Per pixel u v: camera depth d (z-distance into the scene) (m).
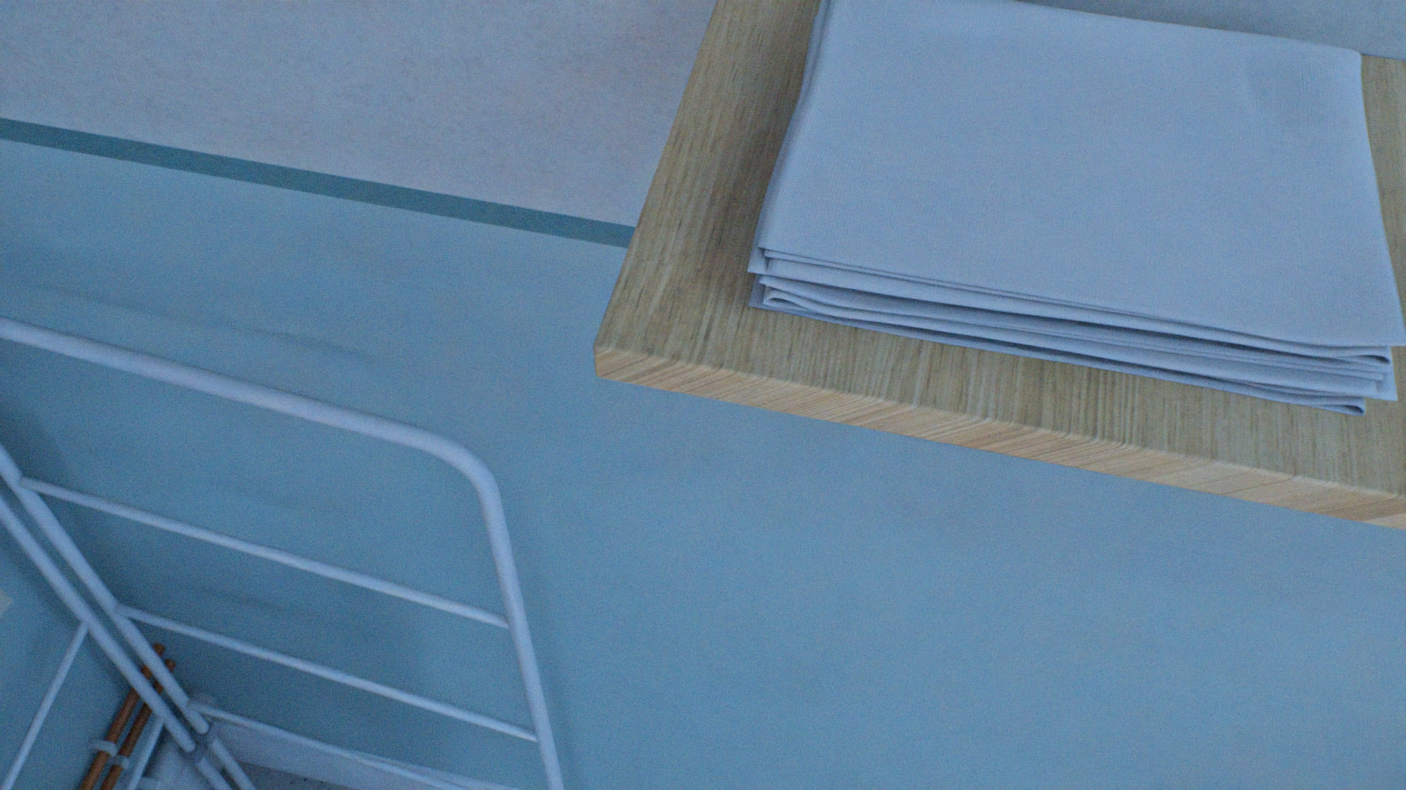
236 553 1.406
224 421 1.186
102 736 1.631
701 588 1.223
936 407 0.511
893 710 1.332
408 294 0.970
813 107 0.568
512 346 0.991
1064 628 1.127
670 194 0.580
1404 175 0.586
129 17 0.813
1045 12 0.599
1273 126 0.562
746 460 1.038
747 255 0.559
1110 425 0.506
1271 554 0.974
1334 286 0.506
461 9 0.746
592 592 1.282
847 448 0.994
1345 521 0.923
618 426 1.043
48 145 0.932
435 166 0.854
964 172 0.547
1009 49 0.593
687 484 1.087
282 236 0.951
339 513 1.275
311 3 0.769
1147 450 0.500
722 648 1.312
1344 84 0.570
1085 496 0.971
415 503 1.223
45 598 1.461
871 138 0.559
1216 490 0.508
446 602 1.138
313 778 1.934
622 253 0.879
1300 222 0.529
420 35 0.769
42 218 1.003
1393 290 0.500
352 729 1.767
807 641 1.257
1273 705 1.146
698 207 0.575
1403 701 1.091
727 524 1.122
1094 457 0.510
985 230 0.527
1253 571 0.996
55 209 0.990
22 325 0.982
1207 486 0.507
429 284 0.955
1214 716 1.186
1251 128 0.562
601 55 0.749
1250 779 1.267
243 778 1.820
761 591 1.201
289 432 1.174
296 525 1.318
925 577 1.114
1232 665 1.110
